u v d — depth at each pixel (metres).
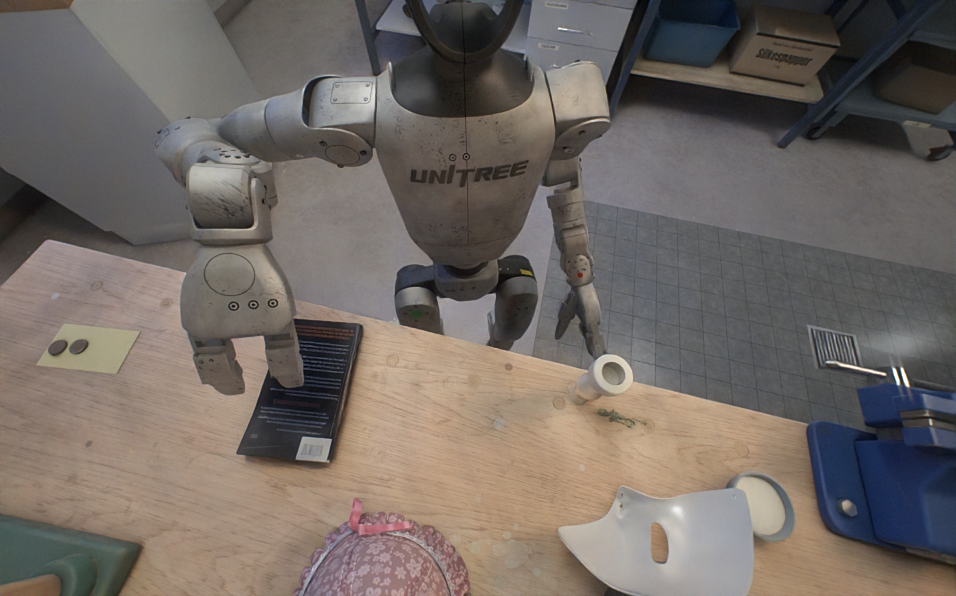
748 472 0.408
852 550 0.394
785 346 1.429
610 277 1.555
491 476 0.419
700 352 1.409
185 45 1.248
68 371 0.463
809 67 1.706
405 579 0.293
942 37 1.454
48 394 0.450
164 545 0.382
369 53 2.036
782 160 1.908
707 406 0.462
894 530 0.371
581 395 0.415
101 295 0.513
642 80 2.198
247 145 0.384
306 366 0.452
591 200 1.751
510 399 0.460
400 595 0.281
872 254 1.643
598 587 0.375
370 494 0.408
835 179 1.854
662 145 1.940
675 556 0.336
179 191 1.355
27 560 0.353
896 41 1.510
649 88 2.163
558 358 1.385
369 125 0.358
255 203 0.295
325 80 0.367
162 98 1.090
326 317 0.505
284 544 0.385
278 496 0.405
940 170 1.901
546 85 0.368
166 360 0.473
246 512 0.398
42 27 0.850
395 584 0.287
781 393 1.343
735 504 0.340
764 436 0.447
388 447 0.431
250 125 0.371
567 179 0.589
